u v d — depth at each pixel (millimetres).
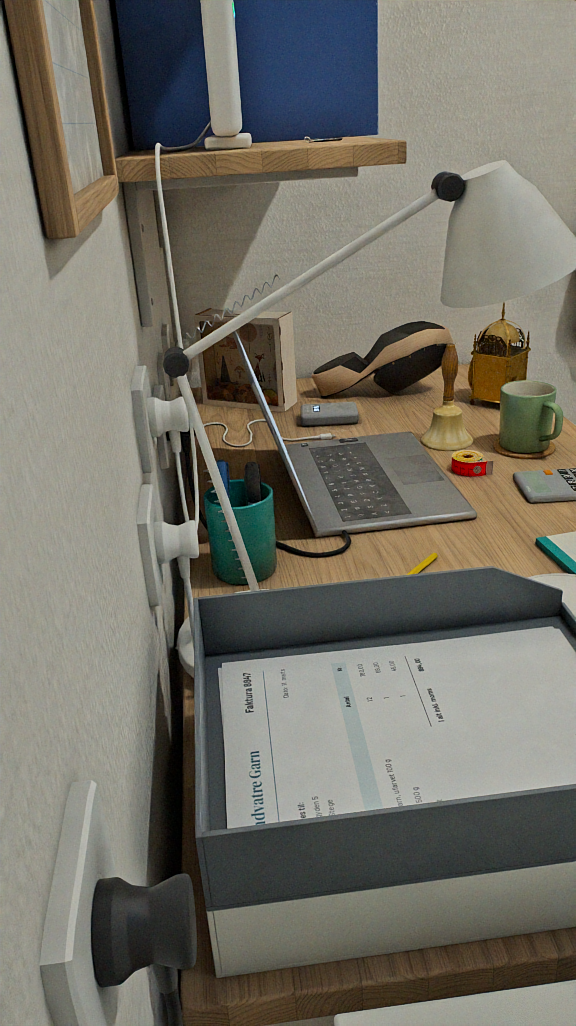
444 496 1085
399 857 477
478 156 1516
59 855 289
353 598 694
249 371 964
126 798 456
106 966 289
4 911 225
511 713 611
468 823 471
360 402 1492
